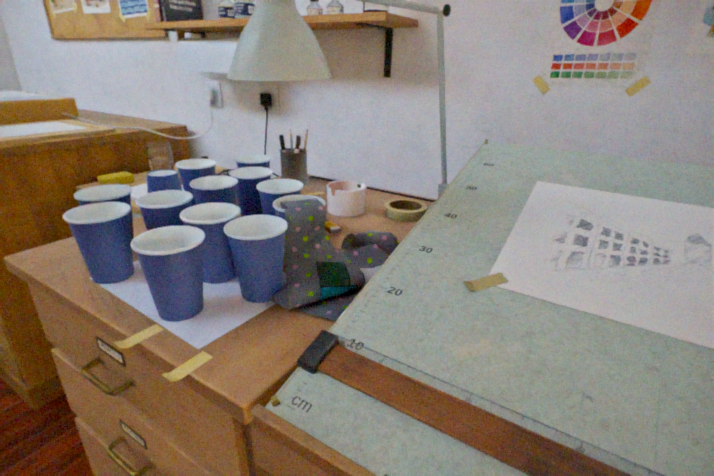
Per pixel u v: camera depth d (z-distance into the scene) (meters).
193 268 0.536
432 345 0.464
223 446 0.508
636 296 0.486
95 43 1.776
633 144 0.844
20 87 2.312
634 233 0.580
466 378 0.425
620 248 0.558
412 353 0.459
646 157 0.839
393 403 0.402
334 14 0.932
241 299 0.611
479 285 0.532
